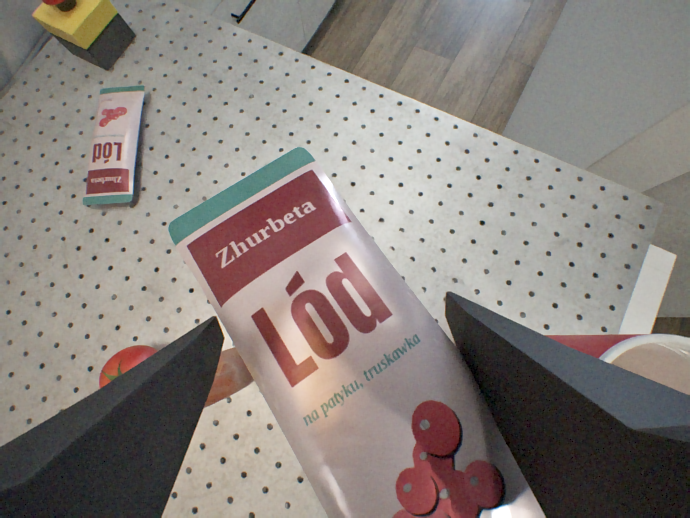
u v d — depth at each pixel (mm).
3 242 346
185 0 701
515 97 1238
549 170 328
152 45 398
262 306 85
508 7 1340
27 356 315
